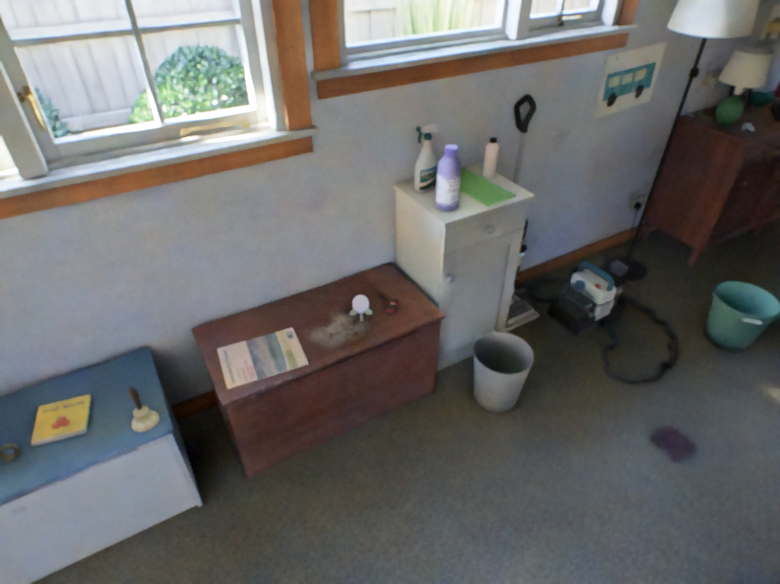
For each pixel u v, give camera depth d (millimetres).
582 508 1908
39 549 1616
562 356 2534
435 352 2170
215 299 1995
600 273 2566
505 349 2301
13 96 1340
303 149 1826
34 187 1440
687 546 1799
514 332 2671
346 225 2129
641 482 1994
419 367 2168
